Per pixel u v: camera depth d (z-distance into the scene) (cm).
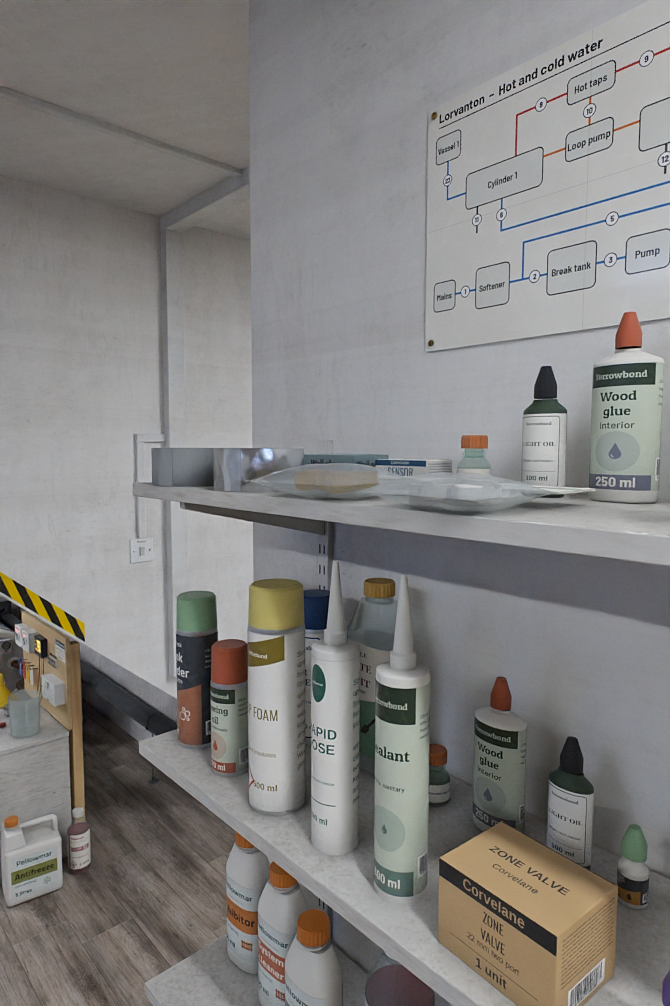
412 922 55.9
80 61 134.1
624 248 62.7
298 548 104.0
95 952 200.6
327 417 97.0
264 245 106.5
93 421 213.3
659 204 60.1
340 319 93.8
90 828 265.7
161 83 142.2
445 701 82.9
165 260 223.3
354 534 94.0
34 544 203.2
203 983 93.1
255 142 106.8
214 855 248.3
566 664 70.0
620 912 57.1
